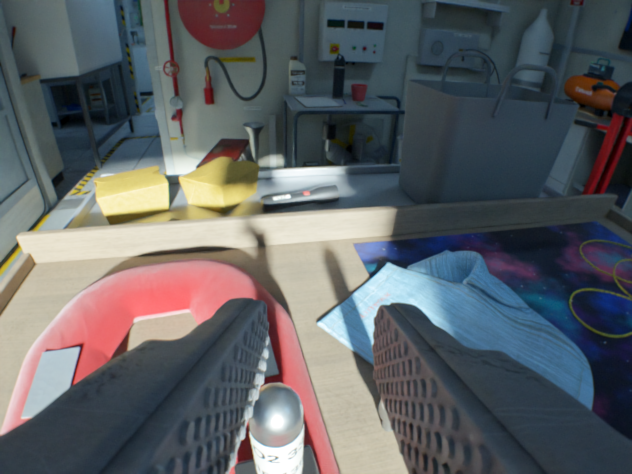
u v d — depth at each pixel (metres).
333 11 1.980
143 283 0.383
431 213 0.558
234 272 0.408
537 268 0.496
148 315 0.369
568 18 2.241
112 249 0.481
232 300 0.090
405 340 0.066
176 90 2.092
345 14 2.001
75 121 4.590
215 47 1.933
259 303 0.090
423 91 0.638
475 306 0.383
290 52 2.181
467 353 0.055
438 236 0.566
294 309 0.417
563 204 0.611
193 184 0.659
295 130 1.939
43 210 2.276
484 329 0.372
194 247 0.506
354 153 2.356
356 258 0.510
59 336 0.307
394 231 0.563
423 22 2.221
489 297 0.399
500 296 0.402
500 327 0.369
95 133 4.051
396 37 2.247
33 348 0.299
